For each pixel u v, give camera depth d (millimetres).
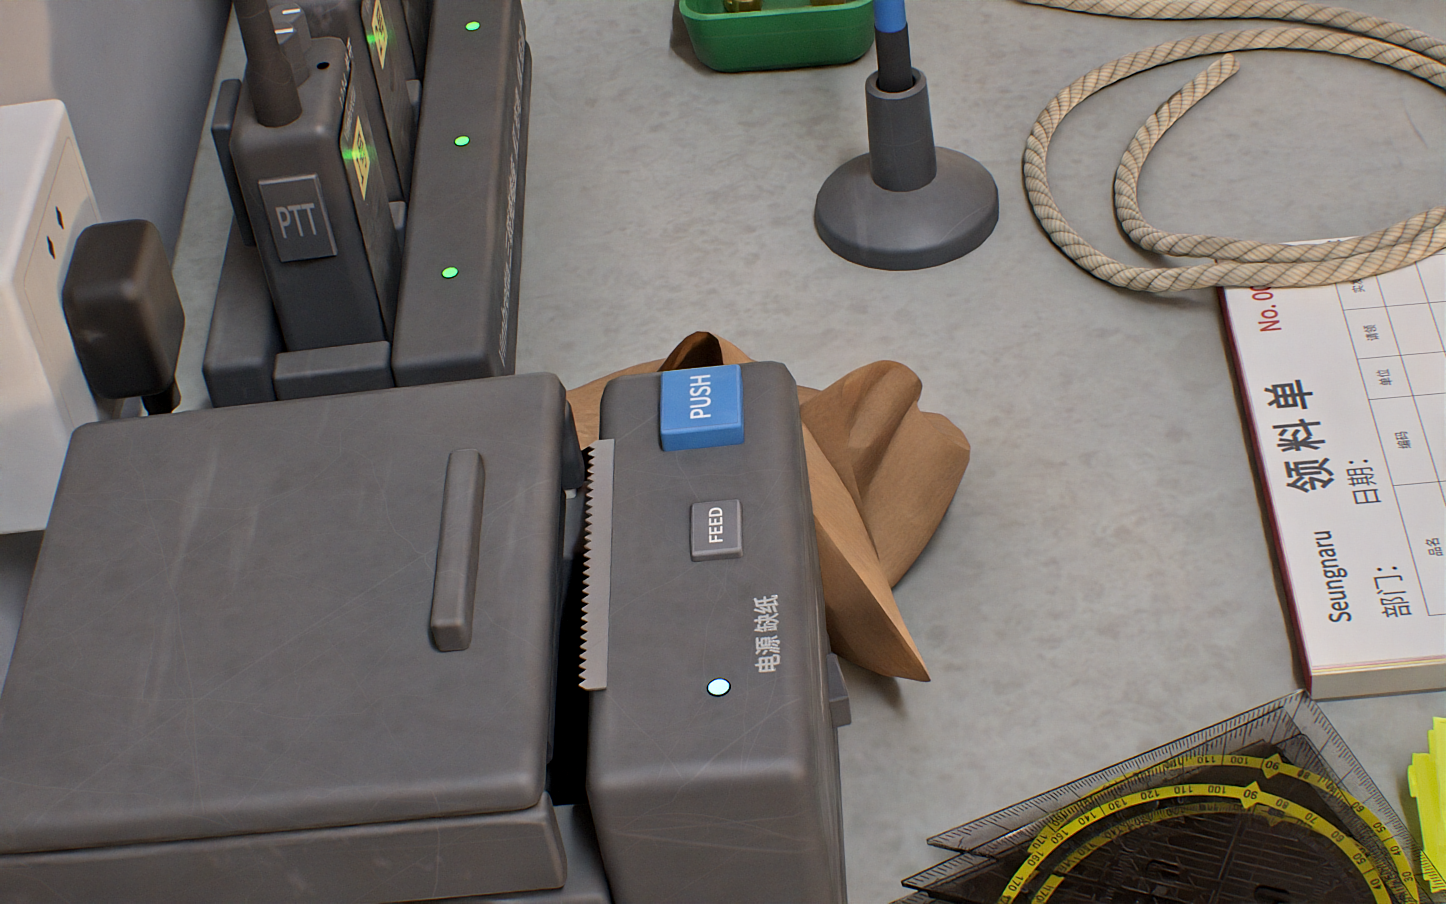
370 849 557
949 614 745
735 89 968
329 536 612
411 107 893
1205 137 910
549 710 583
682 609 583
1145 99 932
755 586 586
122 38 919
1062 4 980
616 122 961
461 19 937
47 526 630
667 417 625
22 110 704
